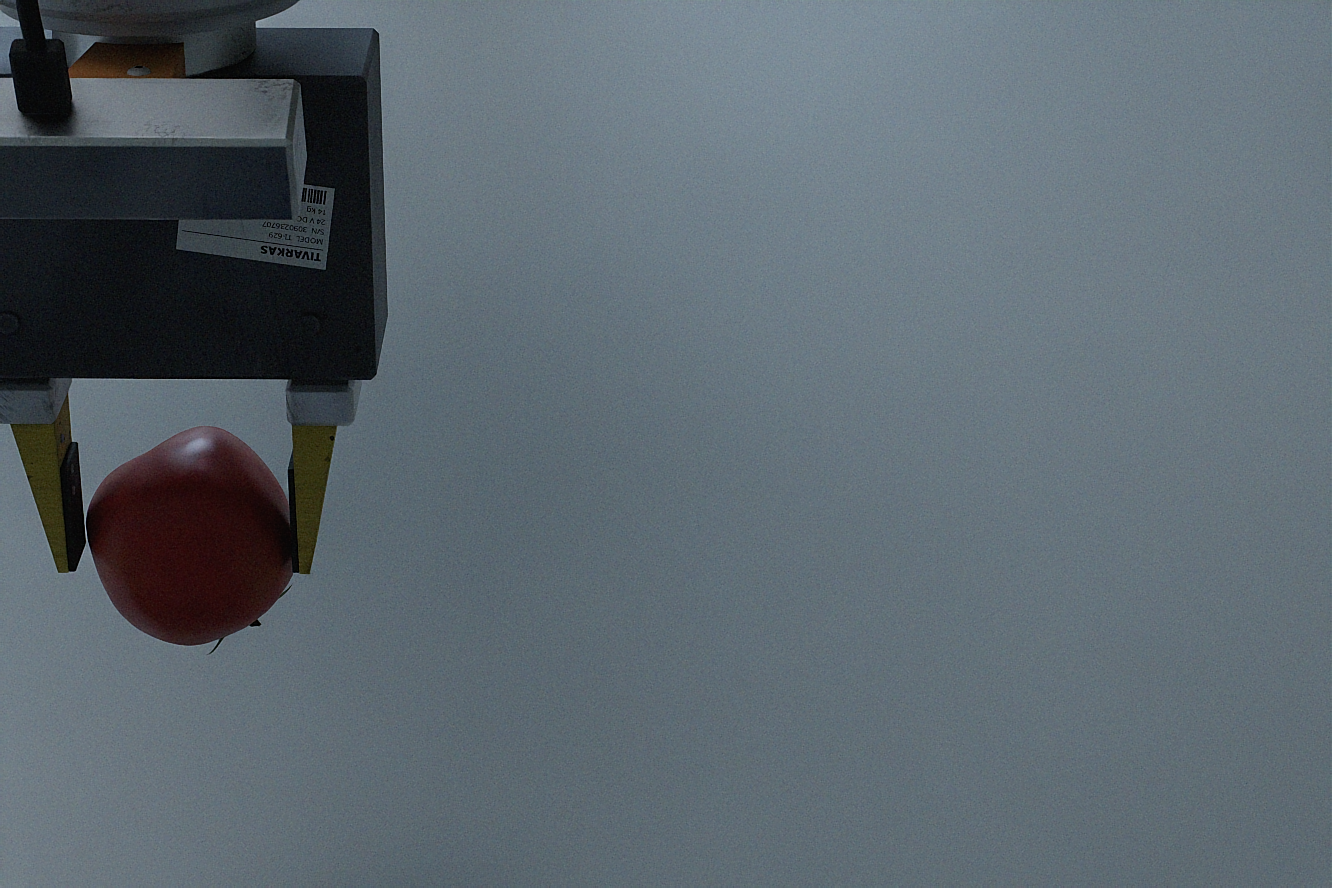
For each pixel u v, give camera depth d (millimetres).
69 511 808
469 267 1093
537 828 926
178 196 689
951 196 1111
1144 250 1089
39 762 948
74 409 1051
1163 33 1170
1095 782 931
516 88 1159
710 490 1017
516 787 936
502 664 969
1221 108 1140
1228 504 1006
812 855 916
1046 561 992
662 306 1077
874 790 932
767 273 1086
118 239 761
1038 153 1125
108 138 678
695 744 946
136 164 682
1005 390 1044
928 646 969
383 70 1168
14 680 971
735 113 1145
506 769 941
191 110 686
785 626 977
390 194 1120
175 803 936
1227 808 923
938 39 1171
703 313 1074
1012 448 1026
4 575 1001
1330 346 1054
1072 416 1035
